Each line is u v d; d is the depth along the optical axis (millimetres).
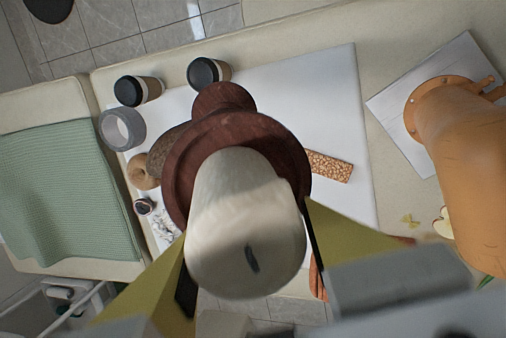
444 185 317
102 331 77
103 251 990
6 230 1045
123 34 1507
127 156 845
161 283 95
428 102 473
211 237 93
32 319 1642
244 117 137
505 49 492
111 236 951
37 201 985
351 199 667
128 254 957
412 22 522
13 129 973
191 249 94
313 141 651
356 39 560
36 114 913
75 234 1009
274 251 99
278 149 149
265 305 1808
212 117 135
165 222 866
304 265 769
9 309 1444
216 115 135
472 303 51
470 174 283
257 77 644
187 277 105
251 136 146
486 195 281
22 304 1603
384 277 66
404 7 519
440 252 66
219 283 98
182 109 733
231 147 143
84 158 872
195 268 96
